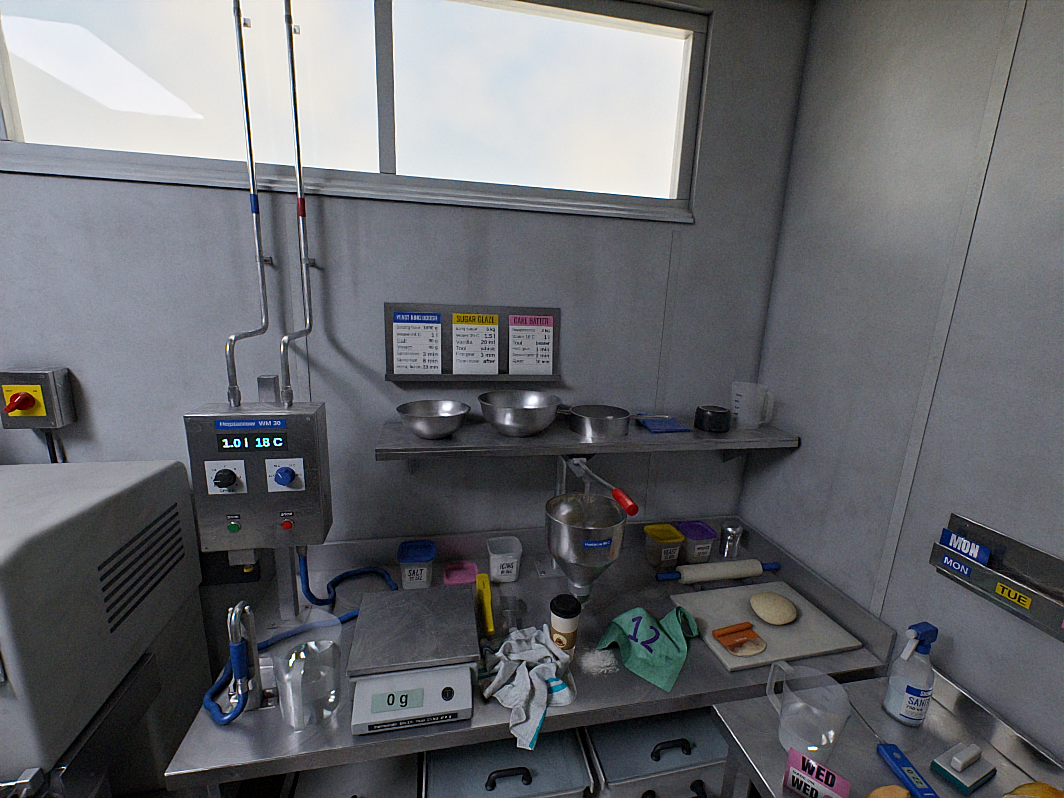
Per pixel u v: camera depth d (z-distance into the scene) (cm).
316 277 139.7
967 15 107.2
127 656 108.7
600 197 154.1
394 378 146.0
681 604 146.8
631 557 175.4
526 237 149.4
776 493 169.6
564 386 163.7
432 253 144.8
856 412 137.0
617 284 159.0
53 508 95.7
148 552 117.2
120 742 104.0
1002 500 101.7
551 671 113.7
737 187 159.7
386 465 157.3
